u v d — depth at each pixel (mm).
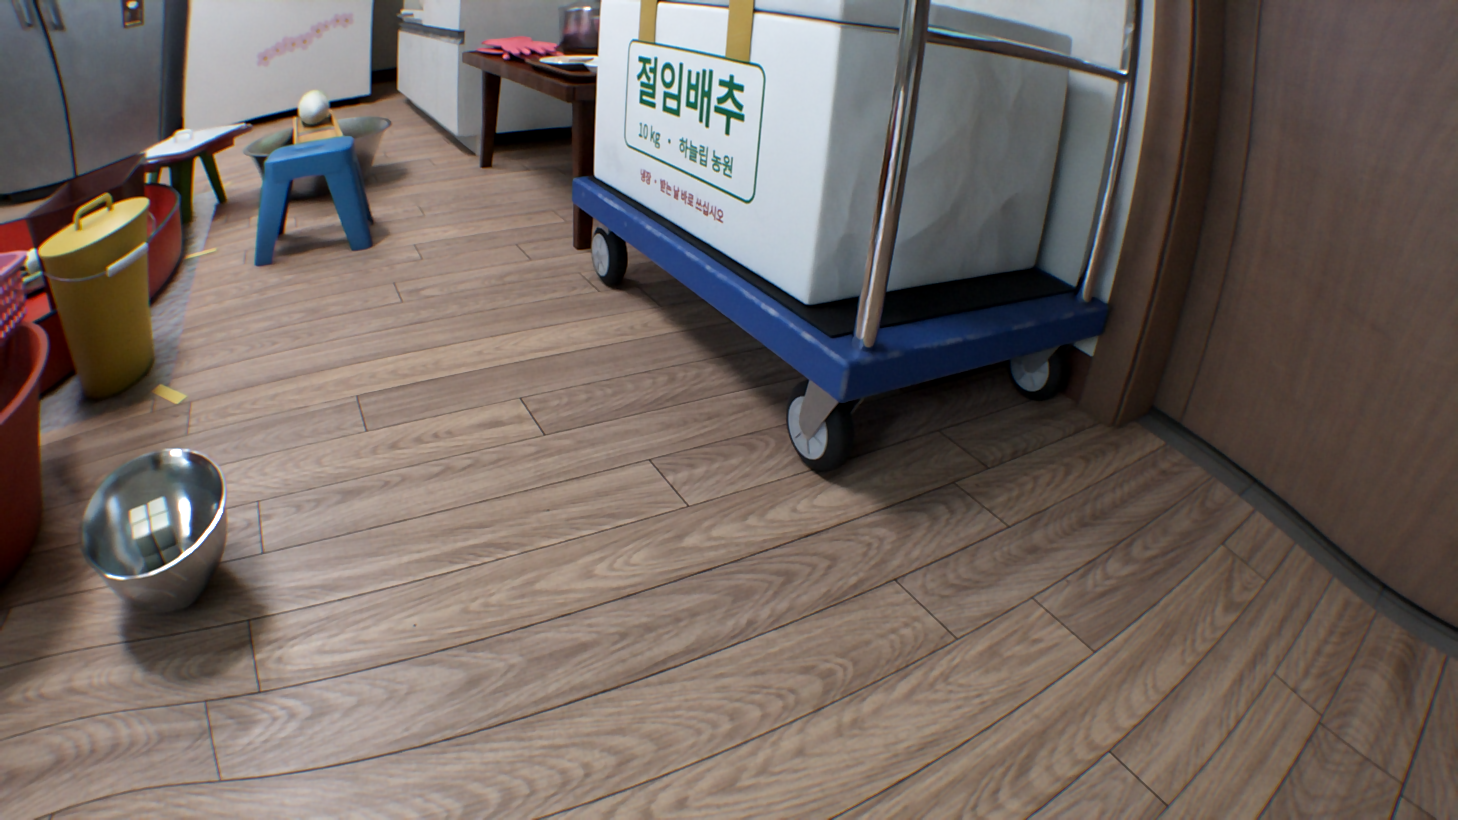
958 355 799
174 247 1259
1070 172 959
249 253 1361
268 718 500
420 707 544
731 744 546
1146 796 477
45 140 2011
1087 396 1007
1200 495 851
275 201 1271
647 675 599
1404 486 626
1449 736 475
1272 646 606
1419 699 512
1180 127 767
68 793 365
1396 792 429
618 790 503
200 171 2066
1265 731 507
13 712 408
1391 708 504
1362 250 637
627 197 1127
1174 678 591
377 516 735
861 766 531
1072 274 1000
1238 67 736
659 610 663
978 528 785
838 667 618
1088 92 891
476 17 1827
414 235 1449
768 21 753
